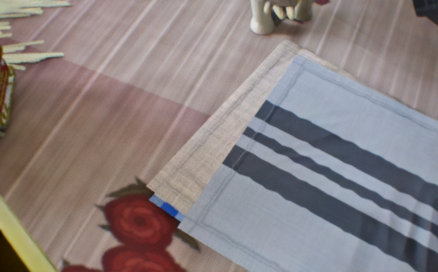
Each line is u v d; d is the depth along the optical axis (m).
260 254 0.261
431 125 0.312
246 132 0.305
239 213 0.274
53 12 0.372
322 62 0.342
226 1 0.381
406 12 0.380
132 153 0.300
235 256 0.260
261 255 0.261
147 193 0.285
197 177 0.288
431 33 0.367
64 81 0.332
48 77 0.334
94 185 0.287
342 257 0.261
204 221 0.271
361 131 0.308
